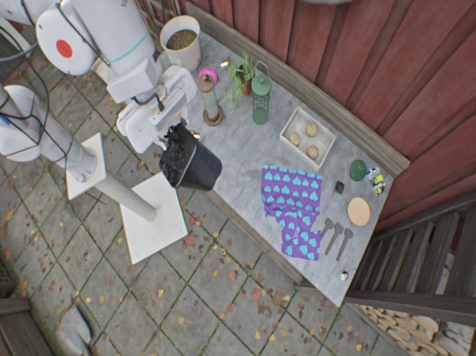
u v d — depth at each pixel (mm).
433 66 633
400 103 800
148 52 417
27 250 1813
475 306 543
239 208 1006
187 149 588
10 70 2404
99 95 2260
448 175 833
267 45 1080
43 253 1802
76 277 1740
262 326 1610
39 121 711
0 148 625
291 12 859
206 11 1201
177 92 483
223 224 1836
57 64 382
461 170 777
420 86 702
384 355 1506
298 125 1107
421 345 1136
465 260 664
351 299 1341
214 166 649
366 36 713
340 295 887
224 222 1840
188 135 599
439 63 616
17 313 1553
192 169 587
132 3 369
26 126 654
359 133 1001
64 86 2328
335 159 1055
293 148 1048
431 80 647
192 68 1201
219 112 1139
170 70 523
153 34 1768
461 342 863
